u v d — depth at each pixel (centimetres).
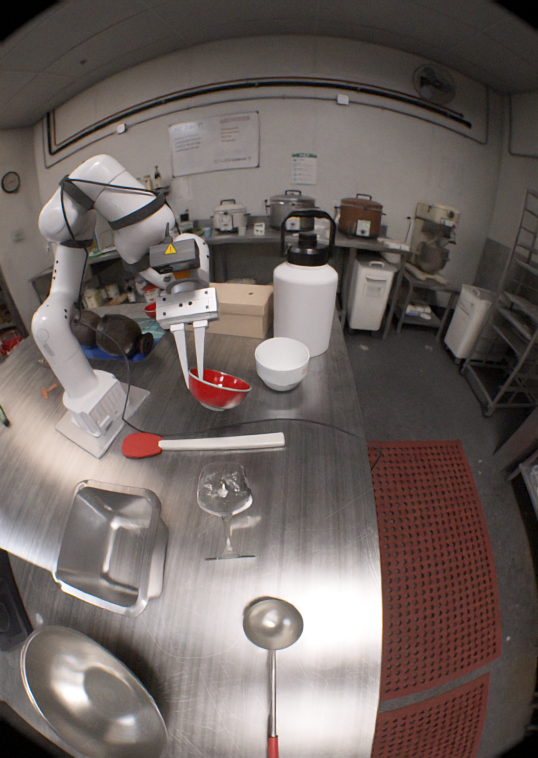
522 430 102.3
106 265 210.0
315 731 8.9
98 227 192.7
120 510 32.0
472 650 42.9
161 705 10.6
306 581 28.1
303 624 21.0
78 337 63.9
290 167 182.7
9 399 51.9
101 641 16.5
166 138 156.6
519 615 45.8
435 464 127.7
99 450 42.0
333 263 249.4
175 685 14.1
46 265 227.1
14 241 164.3
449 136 126.4
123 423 47.7
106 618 19.9
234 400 34.4
